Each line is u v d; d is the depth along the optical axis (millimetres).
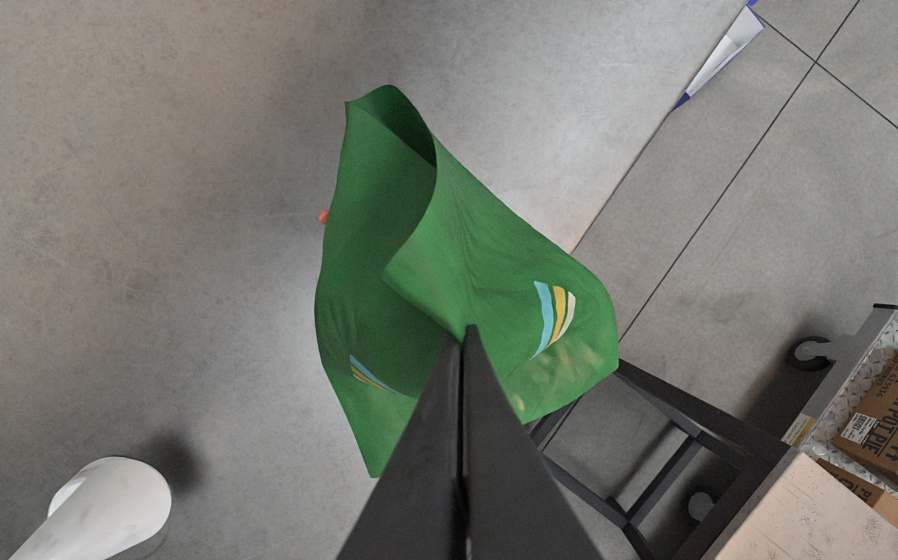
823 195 1235
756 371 1253
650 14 287
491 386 99
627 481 1249
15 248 272
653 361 1234
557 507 65
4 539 282
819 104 1219
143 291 278
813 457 1009
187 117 274
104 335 278
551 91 286
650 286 1221
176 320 280
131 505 241
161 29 270
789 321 1250
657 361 1234
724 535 484
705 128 1205
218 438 286
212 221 278
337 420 290
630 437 1242
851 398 1006
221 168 277
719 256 1227
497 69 283
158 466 285
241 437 287
